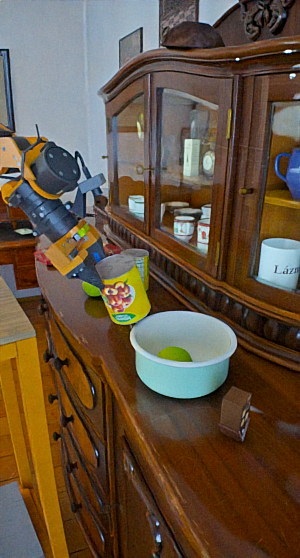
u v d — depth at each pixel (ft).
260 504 1.403
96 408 2.805
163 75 2.913
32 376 2.534
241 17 3.553
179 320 2.340
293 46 1.678
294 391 2.036
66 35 8.866
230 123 2.207
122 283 1.960
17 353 2.429
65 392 3.586
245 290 2.398
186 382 1.882
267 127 2.025
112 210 4.727
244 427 1.690
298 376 2.161
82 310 2.933
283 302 2.191
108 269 2.020
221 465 1.584
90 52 8.935
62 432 4.697
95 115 9.288
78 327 2.679
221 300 2.636
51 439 6.138
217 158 2.398
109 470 2.875
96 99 9.014
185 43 2.352
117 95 3.985
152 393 2.016
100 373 2.409
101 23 7.894
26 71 8.866
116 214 4.596
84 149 10.059
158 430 1.770
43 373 7.794
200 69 2.393
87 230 1.964
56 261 1.727
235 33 3.756
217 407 1.917
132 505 2.481
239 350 2.413
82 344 2.466
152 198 3.474
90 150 10.096
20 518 3.974
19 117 9.202
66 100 9.449
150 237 3.669
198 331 2.335
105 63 8.027
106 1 7.412
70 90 9.393
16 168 1.880
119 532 3.178
